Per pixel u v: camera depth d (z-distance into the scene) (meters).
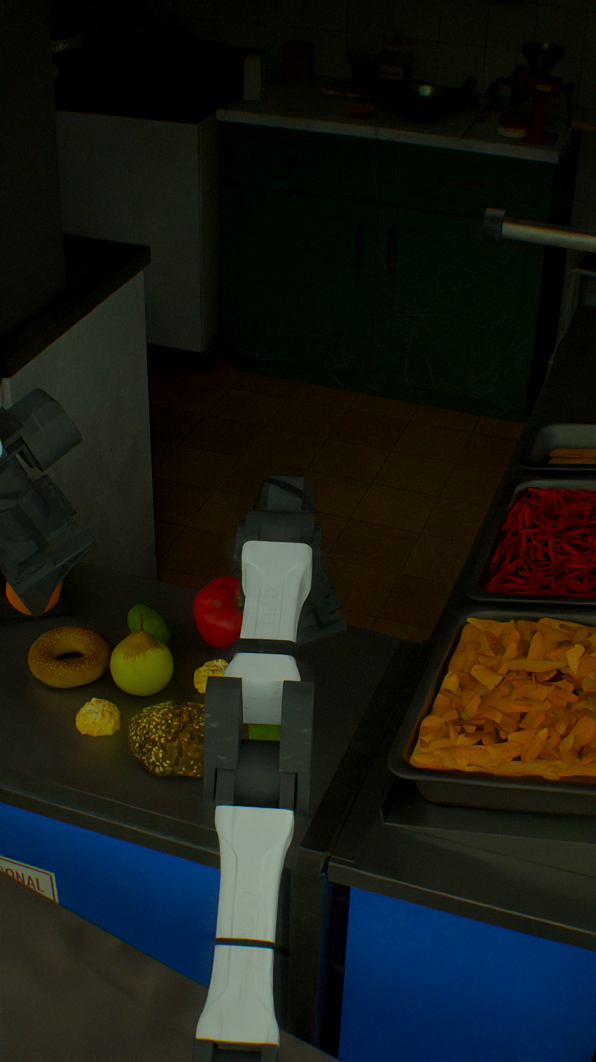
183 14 4.153
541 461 1.973
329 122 3.655
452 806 1.391
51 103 2.369
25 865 1.601
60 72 4.121
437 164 3.633
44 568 1.346
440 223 3.717
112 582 1.765
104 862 1.542
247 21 4.094
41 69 2.307
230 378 4.258
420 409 4.105
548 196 3.564
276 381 4.246
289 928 1.454
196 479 3.723
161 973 1.238
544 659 1.463
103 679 1.595
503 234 0.957
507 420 4.051
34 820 1.546
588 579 1.628
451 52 3.927
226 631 1.603
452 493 3.688
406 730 1.415
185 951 1.582
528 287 3.727
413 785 1.432
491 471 3.794
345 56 4.049
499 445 3.924
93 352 2.658
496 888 1.327
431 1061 1.553
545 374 4.230
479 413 4.073
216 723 1.079
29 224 2.396
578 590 1.618
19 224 2.362
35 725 1.522
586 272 3.879
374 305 3.929
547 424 1.996
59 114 3.892
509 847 1.358
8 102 2.229
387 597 3.267
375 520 3.562
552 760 1.343
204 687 1.573
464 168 3.612
